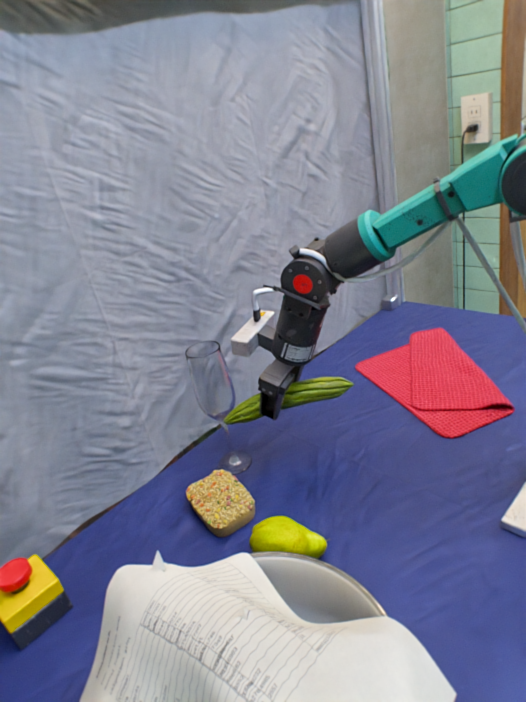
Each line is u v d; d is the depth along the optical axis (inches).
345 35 38.94
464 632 21.01
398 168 52.34
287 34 34.89
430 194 19.73
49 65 24.82
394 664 15.07
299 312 24.15
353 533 26.45
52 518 29.43
